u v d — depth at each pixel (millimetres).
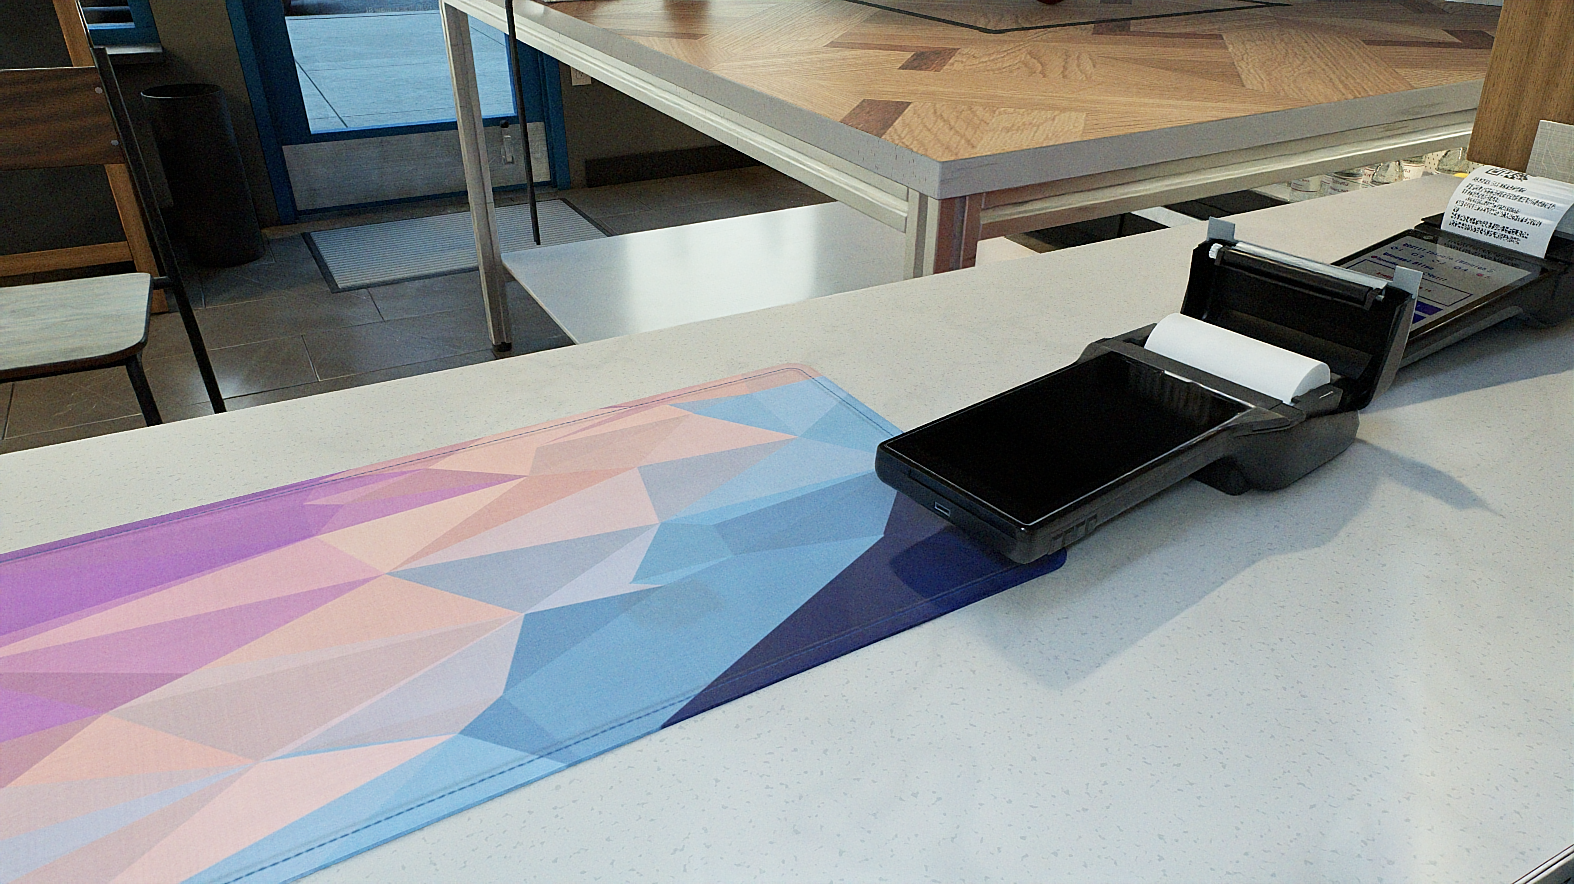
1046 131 937
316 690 328
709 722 319
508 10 1675
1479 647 354
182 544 395
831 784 299
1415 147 1164
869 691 332
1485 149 849
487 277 2526
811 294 2351
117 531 402
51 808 289
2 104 1685
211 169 2995
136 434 471
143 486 433
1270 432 407
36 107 1701
